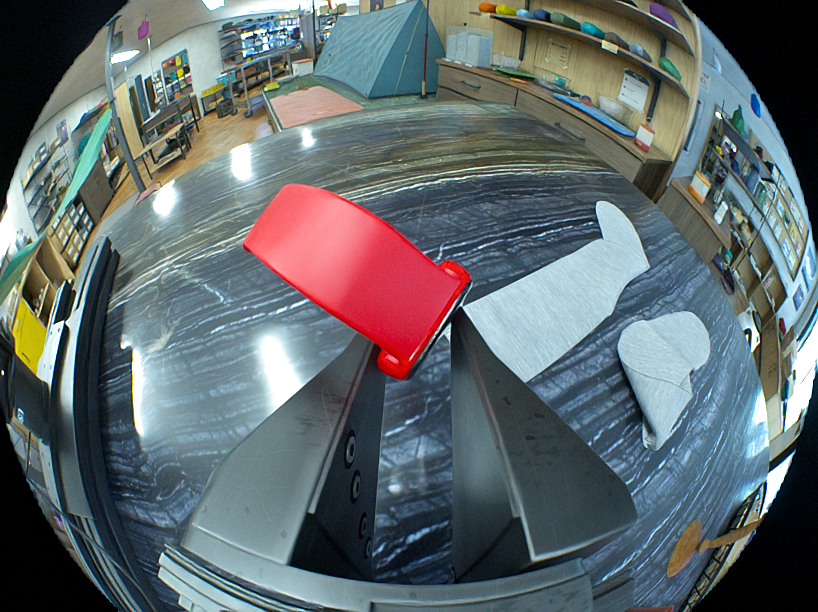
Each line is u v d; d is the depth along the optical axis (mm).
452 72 1155
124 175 2500
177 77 2465
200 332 167
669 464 111
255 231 69
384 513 116
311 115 1378
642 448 123
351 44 1687
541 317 176
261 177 276
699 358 153
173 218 247
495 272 199
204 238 222
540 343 166
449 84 1236
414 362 67
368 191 251
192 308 178
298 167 283
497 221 231
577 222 241
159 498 97
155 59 1659
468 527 53
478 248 212
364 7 1940
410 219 228
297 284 56
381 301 60
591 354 164
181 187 290
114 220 1781
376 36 1411
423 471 128
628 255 207
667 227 267
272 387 150
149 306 178
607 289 184
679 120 517
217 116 3375
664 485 103
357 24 1594
